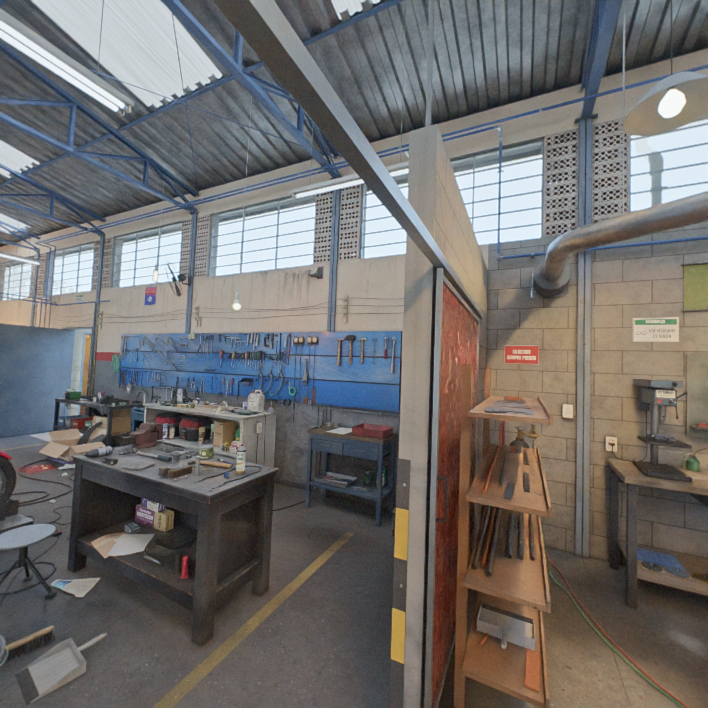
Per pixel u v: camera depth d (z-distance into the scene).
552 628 2.115
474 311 2.324
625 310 2.949
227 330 5.048
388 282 3.948
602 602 2.376
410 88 3.506
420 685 1.324
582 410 3.022
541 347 3.217
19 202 6.605
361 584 2.469
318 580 2.495
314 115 0.556
